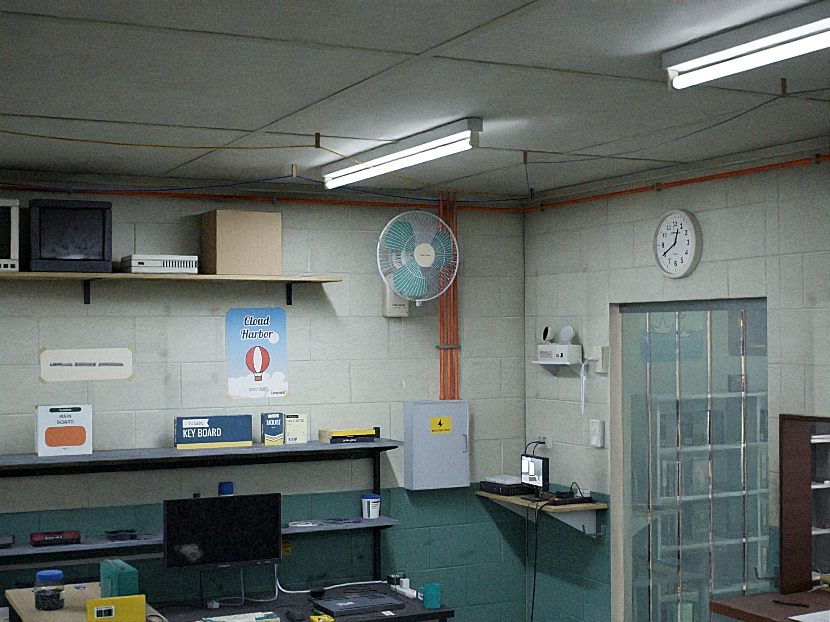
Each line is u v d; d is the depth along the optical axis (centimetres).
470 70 312.2
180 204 524.2
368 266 563.3
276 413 525.7
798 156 432.6
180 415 522.3
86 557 503.0
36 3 245.0
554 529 575.4
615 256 532.3
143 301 516.1
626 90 338.8
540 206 582.9
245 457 534.8
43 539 479.8
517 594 595.5
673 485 610.0
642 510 555.7
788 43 283.3
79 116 373.2
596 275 545.3
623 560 537.8
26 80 319.4
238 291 535.0
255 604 509.9
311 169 499.0
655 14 257.3
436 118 382.1
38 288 496.7
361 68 309.0
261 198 538.0
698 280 482.0
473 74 317.1
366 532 560.3
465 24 265.3
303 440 534.6
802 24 250.8
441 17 259.3
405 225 544.6
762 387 668.1
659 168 500.4
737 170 461.5
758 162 451.2
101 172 502.7
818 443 681.0
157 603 511.7
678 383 642.2
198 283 527.0
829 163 419.2
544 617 582.9
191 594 522.7
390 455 566.3
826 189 420.4
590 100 353.4
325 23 263.7
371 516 549.3
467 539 583.6
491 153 457.5
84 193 505.8
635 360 629.9
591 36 276.6
